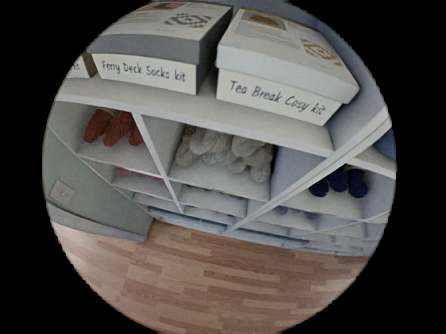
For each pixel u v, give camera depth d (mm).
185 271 1412
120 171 676
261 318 1260
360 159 225
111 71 233
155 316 1179
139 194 939
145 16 216
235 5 355
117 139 458
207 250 1529
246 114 239
